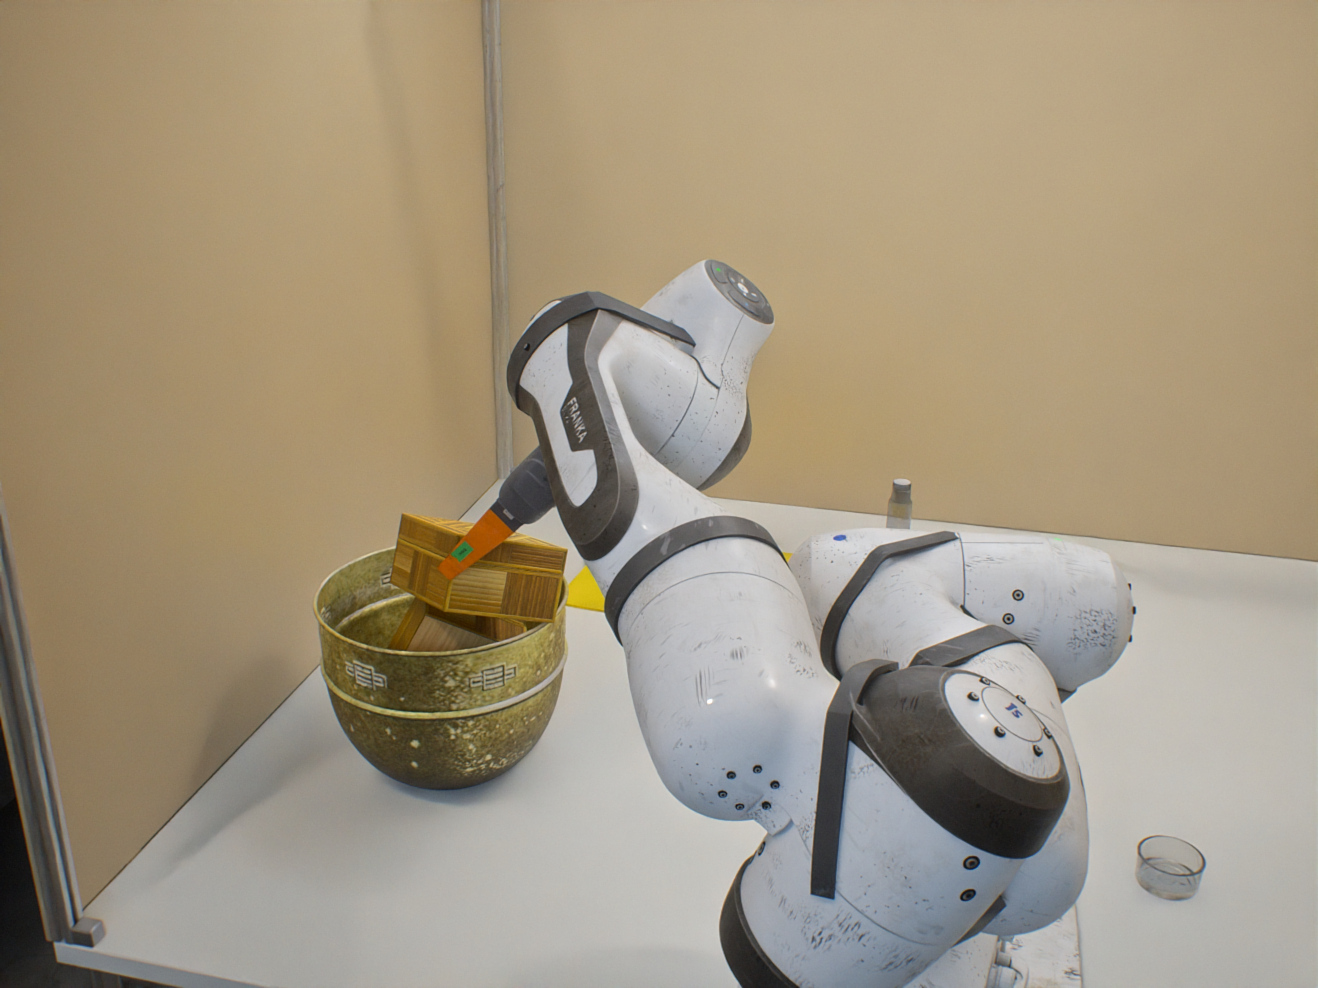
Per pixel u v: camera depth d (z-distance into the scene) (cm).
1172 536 192.7
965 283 186.3
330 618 135.9
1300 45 165.5
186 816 130.1
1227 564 187.6
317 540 154.1
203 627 132.0
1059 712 81.0
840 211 186.7
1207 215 175.4
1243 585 181.4
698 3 180.8
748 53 181.7
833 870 64.2
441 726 124.5
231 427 133.2
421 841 127.0
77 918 113.6
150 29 113.7
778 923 67.0
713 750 66.4
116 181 111.3
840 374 195.6
